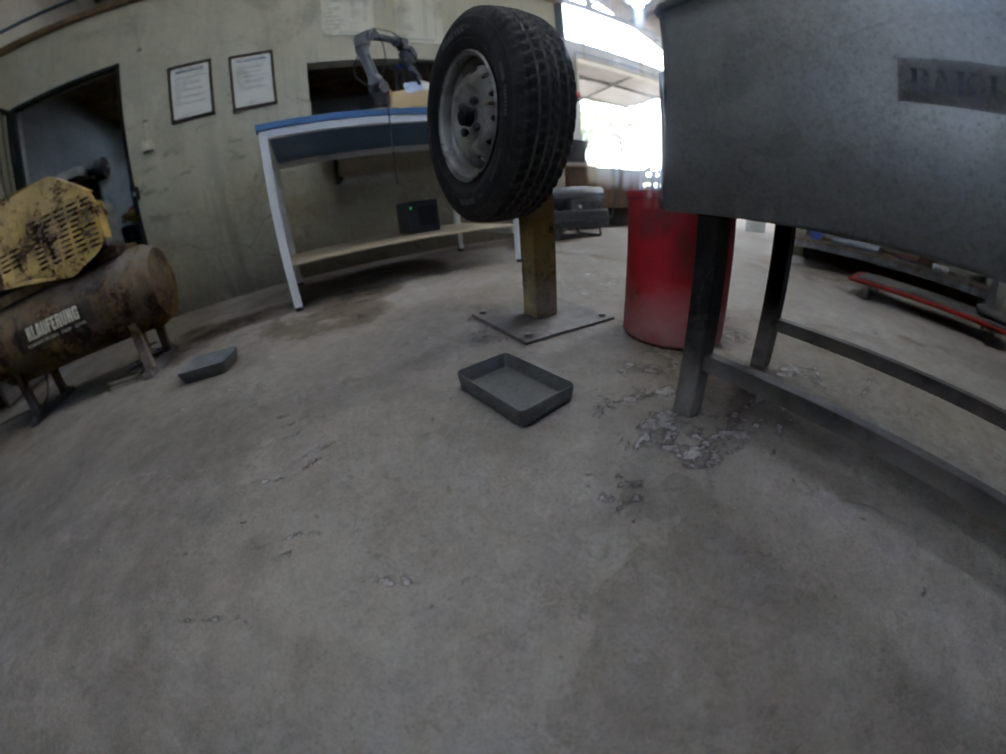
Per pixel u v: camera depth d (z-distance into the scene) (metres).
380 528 0.447
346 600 0.349
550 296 1.099
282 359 1.026
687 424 0.600
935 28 0.102
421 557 0.405
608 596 0.343
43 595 0.243
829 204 0.295
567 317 1.111
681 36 0.342
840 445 0.489
